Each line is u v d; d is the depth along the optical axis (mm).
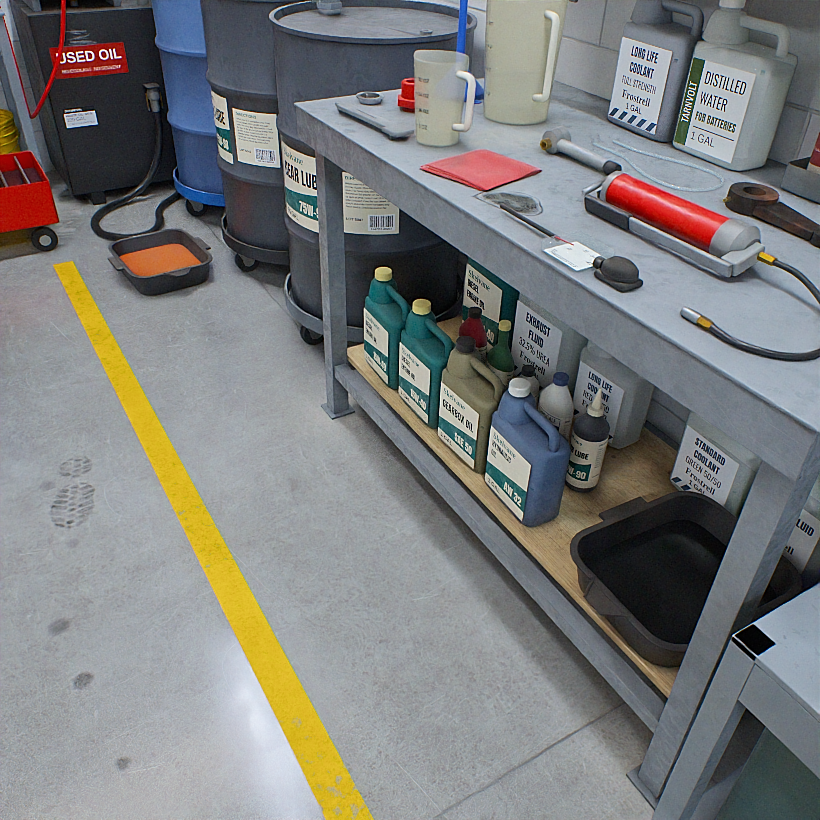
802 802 1095
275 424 2316
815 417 880
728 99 1486
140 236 3129
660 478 1861
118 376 2497
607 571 1574
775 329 1037
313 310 2507
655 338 1042
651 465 1899
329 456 2204
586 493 1812
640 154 1601
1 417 2311
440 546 1936
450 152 1583
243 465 2164
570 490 1819
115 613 1747
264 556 1895
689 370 1006
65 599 1776
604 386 1894
